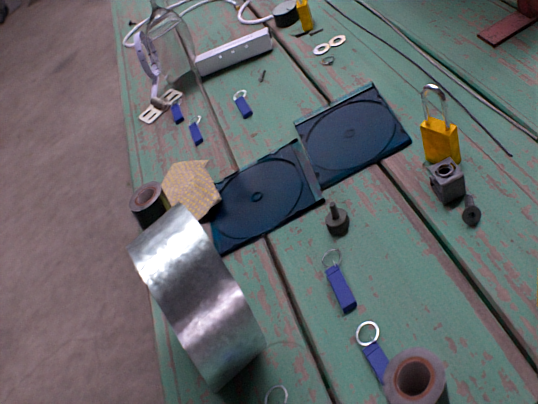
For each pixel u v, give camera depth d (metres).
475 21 0.752
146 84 1.048
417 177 0.587
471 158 0.573
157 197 0.666
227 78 0.926
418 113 0.661
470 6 0.785
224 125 0.823
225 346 0.432
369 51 0.806
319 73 0.818
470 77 0.669
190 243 0.435
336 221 0.572
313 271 0.556
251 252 0.612
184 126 0.871
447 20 0.782
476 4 0.783
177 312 0.417
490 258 0.479
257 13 1.077
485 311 0.445
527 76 0.626
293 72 0.851
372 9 0.889
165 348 0.563
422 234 0.531
